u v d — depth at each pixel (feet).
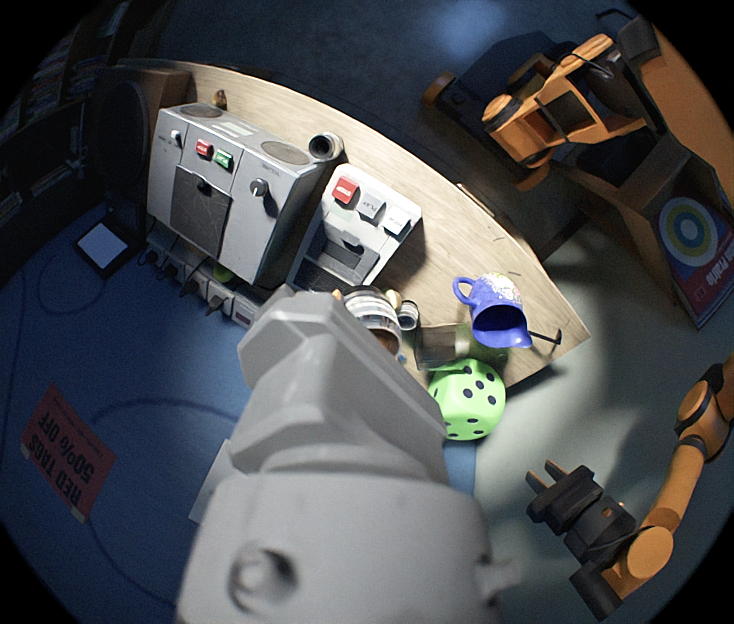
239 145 0.910
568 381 2.219
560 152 2.536
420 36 1.960
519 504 1.875
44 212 0.966
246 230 1.232
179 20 1.422
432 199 1.272
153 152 0.953
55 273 1.224
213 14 1.559
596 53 0.339
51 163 1.063
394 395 0.342
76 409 1.005
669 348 1.131
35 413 0.672
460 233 1.358
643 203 0.992
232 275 1.867
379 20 1.855
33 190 0.726
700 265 0.710
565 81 0.663
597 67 0.408
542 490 0.855
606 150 1.622
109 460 1.018
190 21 1.544
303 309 0.313
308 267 1.585
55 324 1.104
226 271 1.794
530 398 2.617
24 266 0.894
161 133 0.866
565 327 1.540
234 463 0.243
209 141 0.902
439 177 1.178
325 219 1.339
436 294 1.686
